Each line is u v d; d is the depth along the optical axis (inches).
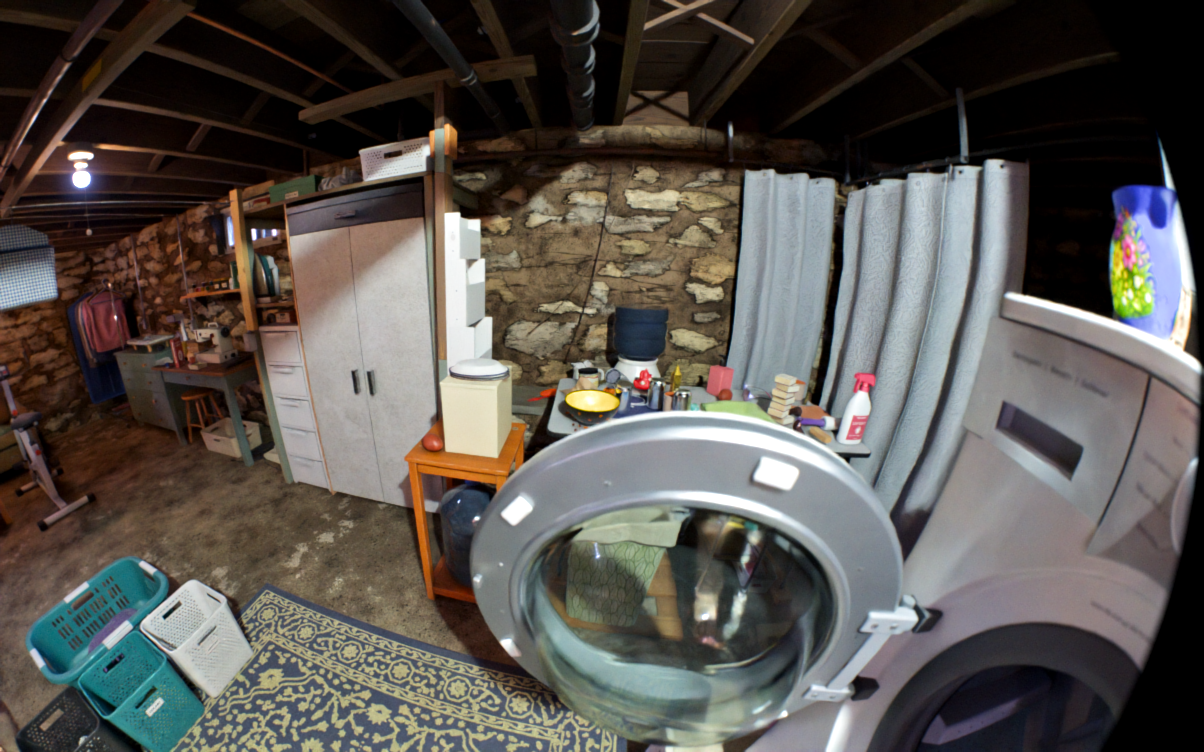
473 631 49.58
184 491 82.82
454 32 43.74
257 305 72.33
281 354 75.61
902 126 39.27
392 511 78.50
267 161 76.12
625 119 64.06
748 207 56.86
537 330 81.03
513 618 18.87
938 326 30.89
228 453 101.76
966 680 5.46
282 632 47.57
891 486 39.31
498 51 37.40
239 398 120.78
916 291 32.65
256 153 72.41
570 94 37.28
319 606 53.17
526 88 48.25
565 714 36.10
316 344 70.43
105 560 55.55
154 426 123.33
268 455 98.10
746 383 64.18
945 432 28.88
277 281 75.74
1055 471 3.38
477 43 38.41
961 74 15.39
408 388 67.01
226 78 45.06
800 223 51.64
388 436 72.29
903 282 34.43
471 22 41.21
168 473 90.81
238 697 36.18
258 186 90.22
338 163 81.63
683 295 69.50
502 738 33.81
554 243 74.14
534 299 79.27
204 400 113.68
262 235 100.08
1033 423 4.86
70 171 43.68
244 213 65.57
